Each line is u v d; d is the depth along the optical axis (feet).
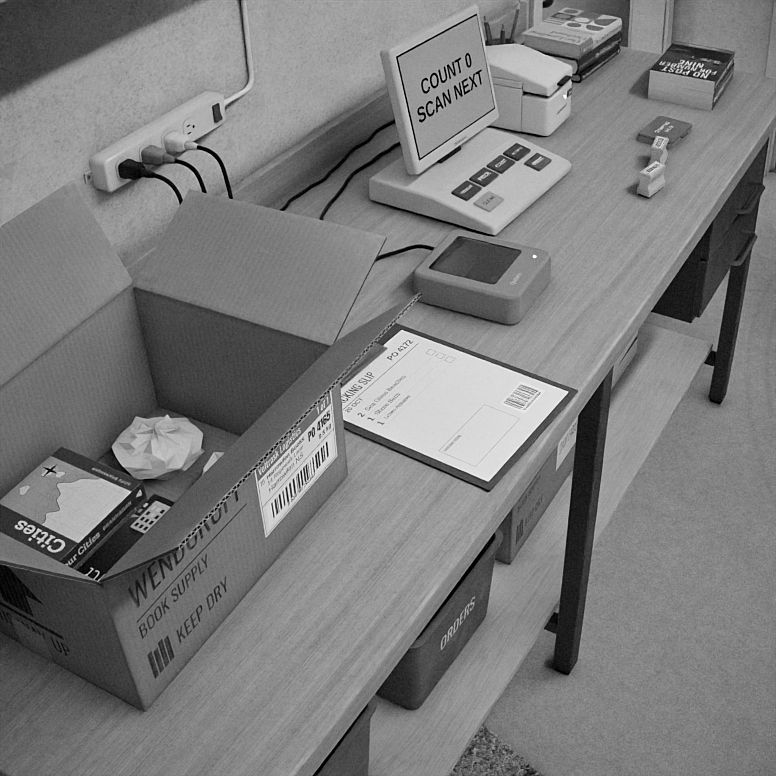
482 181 5.943
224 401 4.385
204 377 4.365
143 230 5.375
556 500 7.567
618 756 6.446
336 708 3.385
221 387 4.344
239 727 3.334
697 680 6.874
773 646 7.052
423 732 6.071
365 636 3.621
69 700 3.423
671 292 6.974
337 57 6.413
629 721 6.652
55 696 3.436
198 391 4.439
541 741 6.572
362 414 4.551
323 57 6.285
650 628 7.255
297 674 3.500
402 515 4.083
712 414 9.059
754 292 10.548
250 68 5.673
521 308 5.035
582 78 7.415
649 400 8.415
